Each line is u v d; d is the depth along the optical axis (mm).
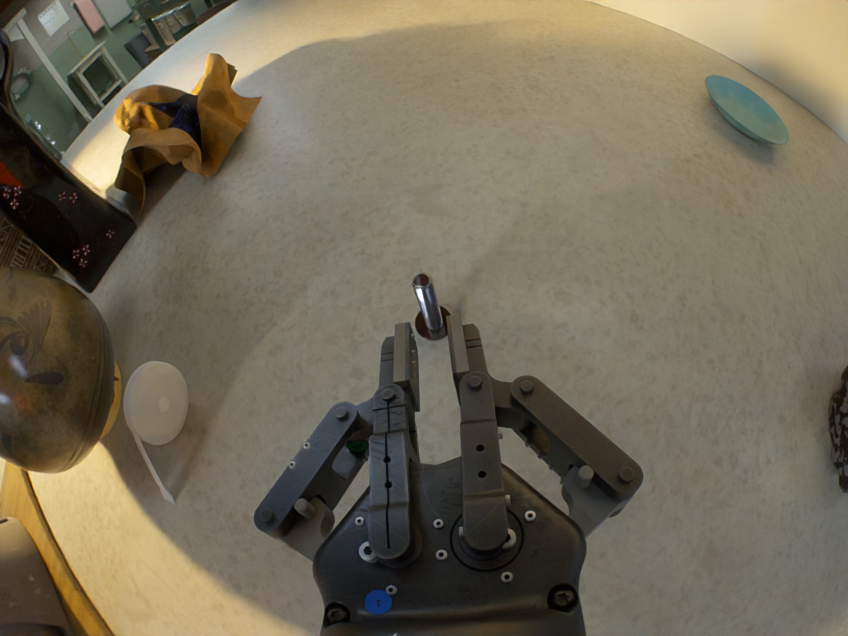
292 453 198
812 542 118
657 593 139
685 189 236
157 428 182
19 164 149
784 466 149
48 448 132
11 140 129
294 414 207
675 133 262
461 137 278
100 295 274
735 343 187
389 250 242
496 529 87
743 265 206
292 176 285
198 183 307
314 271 244
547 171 254
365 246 246
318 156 291
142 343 242
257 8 562
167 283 262
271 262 252
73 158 454
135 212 312
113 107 506
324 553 95
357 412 135
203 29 589
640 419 181
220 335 234
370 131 295
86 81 1917
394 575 88
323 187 274
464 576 85
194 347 234
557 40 339
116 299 267
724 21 279
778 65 266
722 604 124
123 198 331
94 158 414
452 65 327
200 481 195
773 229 213
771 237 211
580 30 350
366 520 103
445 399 200
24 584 110
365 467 191
